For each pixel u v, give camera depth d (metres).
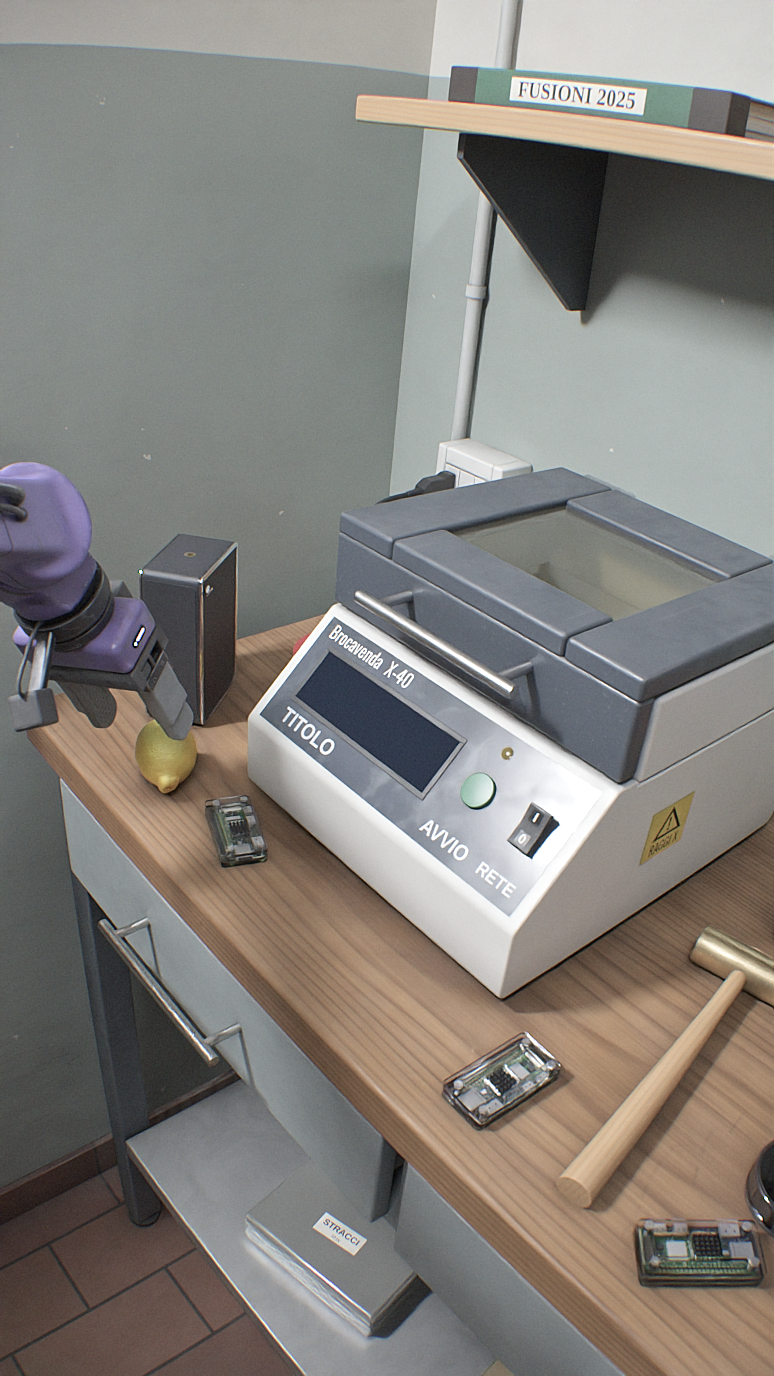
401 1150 0.612
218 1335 1.253
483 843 0.672
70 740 0.892
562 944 0.693
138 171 0.832
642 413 0.916
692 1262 0.521
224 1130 1.279
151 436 0.974
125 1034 1.157
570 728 0.658
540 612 0.663
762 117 0.598
